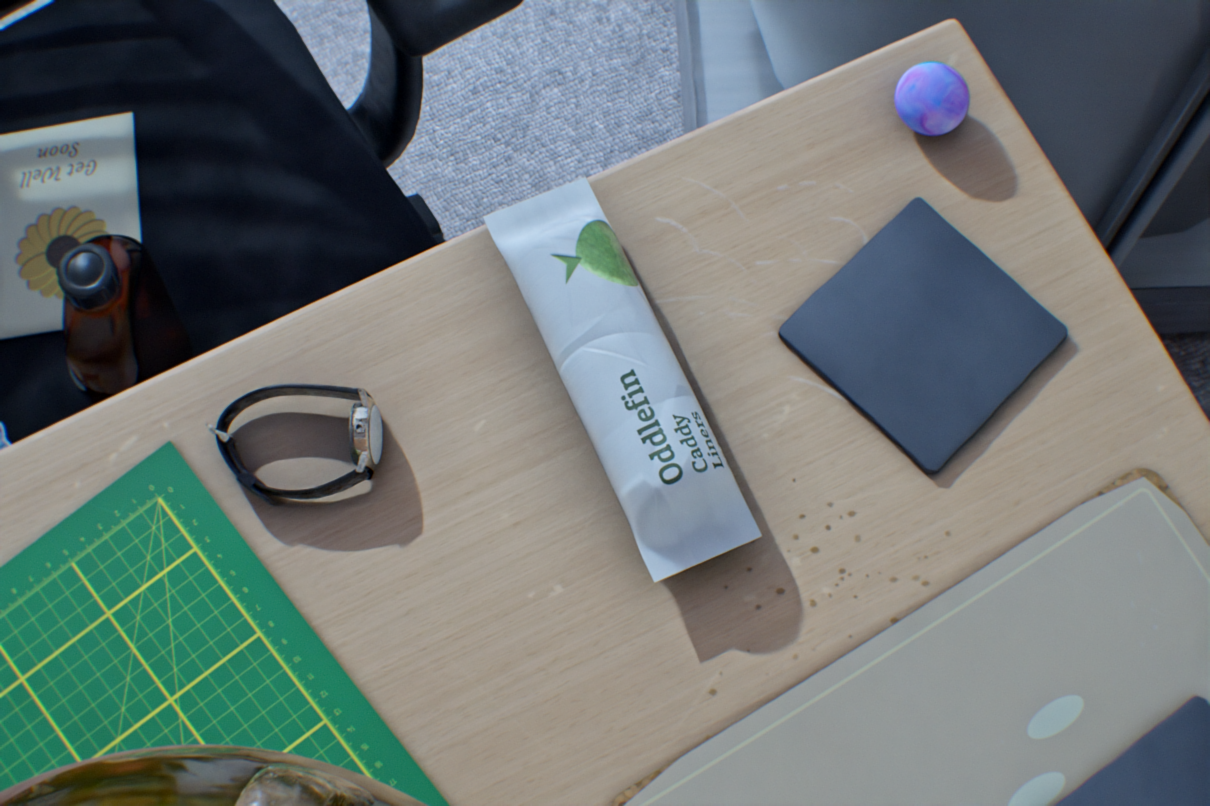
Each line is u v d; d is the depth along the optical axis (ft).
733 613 2.749
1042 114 4.358
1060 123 4.373
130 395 2.856
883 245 2.911
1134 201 4.553
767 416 2.844
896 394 2.834
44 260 3.913
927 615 2.733
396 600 2.755
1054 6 3.935
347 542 2.783
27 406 3.822
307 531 2.788
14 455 2.825
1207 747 2.648
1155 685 2.697
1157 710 2.686
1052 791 2.649
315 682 2.704
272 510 2.798
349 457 2.824
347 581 2.764
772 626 2.742
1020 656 2.713
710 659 2.727
